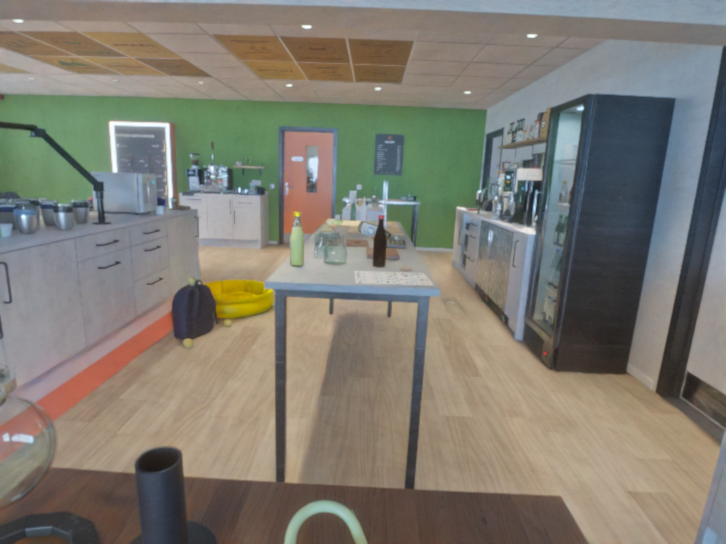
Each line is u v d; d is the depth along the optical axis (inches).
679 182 103.69
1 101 295.12
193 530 18.37
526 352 131.90
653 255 112.39
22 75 230.39
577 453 82.86
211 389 101.72
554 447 84.56
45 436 80.86
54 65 206.86
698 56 98.54
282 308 64.69
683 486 74.27
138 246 130.05
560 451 83.33
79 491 20.64
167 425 86.54
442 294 194.67
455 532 19.27
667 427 92.89
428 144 294.47
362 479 73.57
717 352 95.05
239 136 296.48
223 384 104.38
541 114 181.73
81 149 300.98
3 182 307.37
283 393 67.72
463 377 113.50
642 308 116.00
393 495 21.43
